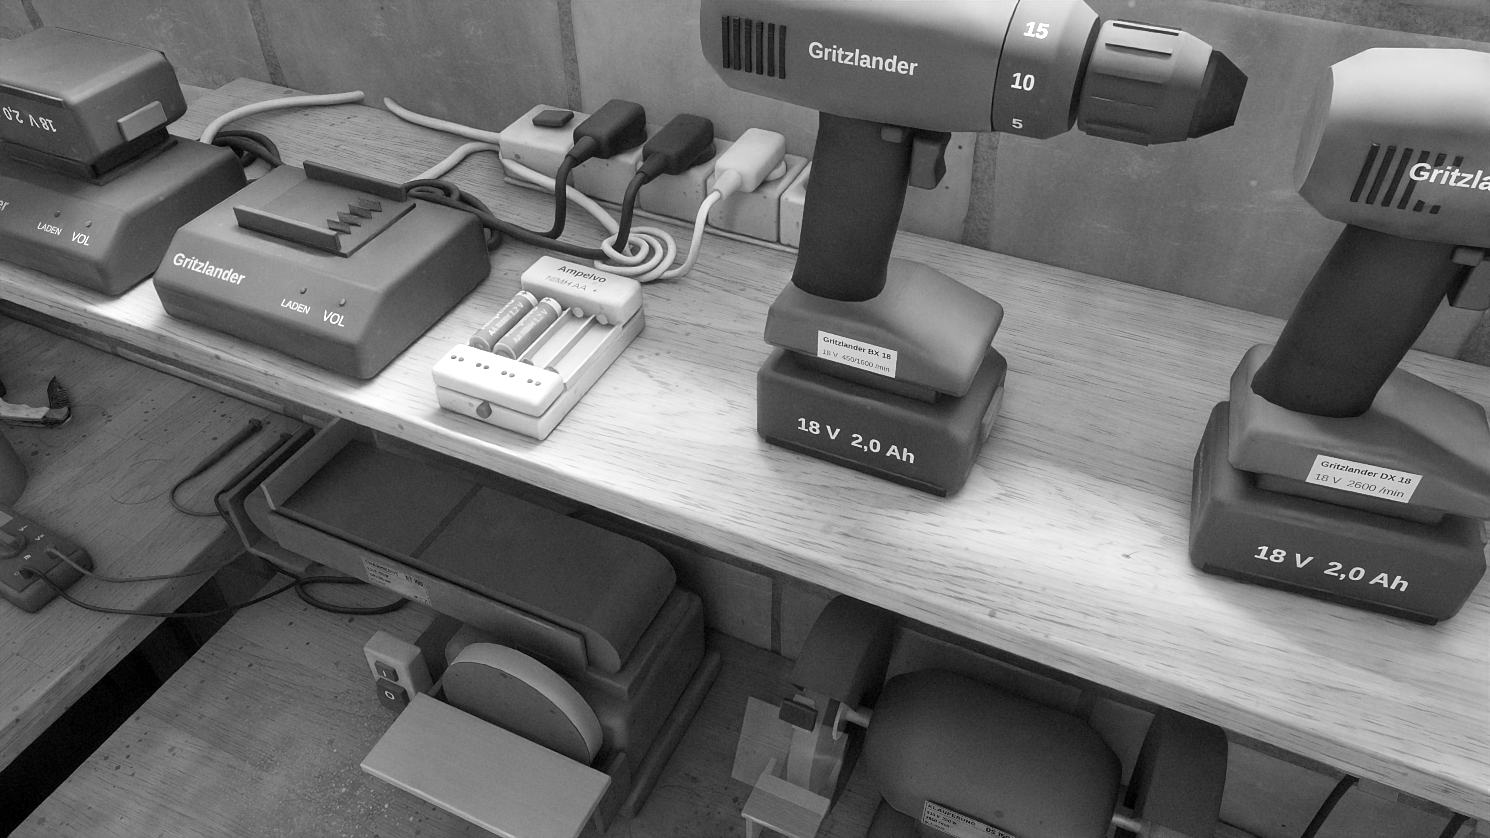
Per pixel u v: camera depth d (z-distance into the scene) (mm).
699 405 609
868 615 889
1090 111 417
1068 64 410
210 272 641
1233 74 403
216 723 1067
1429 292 419
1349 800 903
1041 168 678
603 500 569
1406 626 492
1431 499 454
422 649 1095
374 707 1080
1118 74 405
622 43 754
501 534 975
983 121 434
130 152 713
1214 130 413
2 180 707
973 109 430
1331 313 438
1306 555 489
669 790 1011
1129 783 921
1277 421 464
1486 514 450
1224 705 466
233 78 949
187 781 1021
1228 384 620
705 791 1010
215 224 661
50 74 669
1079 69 415
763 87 467
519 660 904
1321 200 402
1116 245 688
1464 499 449
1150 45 403
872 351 518
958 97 428
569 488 576
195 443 1223
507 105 835
